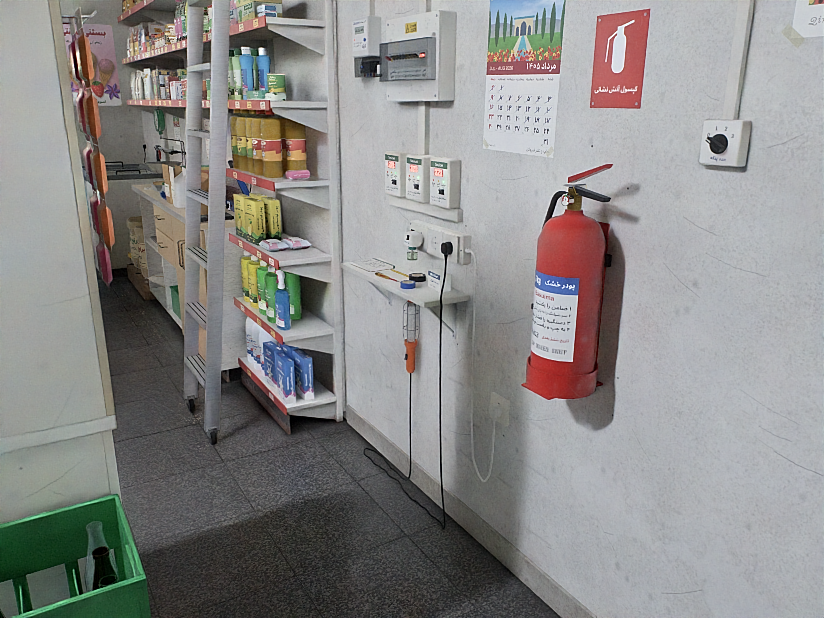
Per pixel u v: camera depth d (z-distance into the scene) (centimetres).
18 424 118.4
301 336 290.2
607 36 150.5
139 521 236.7
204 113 400.3
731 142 125.6
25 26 104.2
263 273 307.8
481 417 216.7
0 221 109.1
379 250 260.8
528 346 190.8
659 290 148.6
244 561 216.6
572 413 179.0
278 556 219.1
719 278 135.4
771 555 134.4
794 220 120.7
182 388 346.6
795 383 124.9
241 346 353.4
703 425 143.8
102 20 605.5
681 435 149.2
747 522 138.0
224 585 205.8
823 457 122.4
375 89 245.0
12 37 103.7
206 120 446.8
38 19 104.8
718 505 143.5
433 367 238.3
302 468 271.9
